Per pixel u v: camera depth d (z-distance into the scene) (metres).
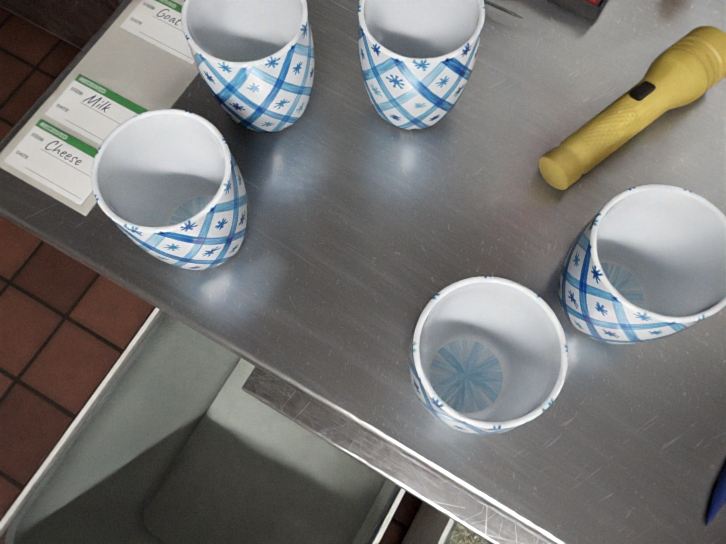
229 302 0.446
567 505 0.399
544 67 0.507
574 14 0.523
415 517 1.112
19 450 1.286
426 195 0.471
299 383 0.426
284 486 0.910
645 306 0.432
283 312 0.443
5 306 1.387
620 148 0.482
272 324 0.440
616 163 0.478
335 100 0.500
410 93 0.422
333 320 0.440
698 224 0.373
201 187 0.463
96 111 0.497
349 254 0.457
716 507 0.392
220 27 0.457
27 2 1.501
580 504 0.399
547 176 0.462
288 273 0.452
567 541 0.392
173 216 0.460
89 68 0.511
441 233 0.461
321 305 0.444
